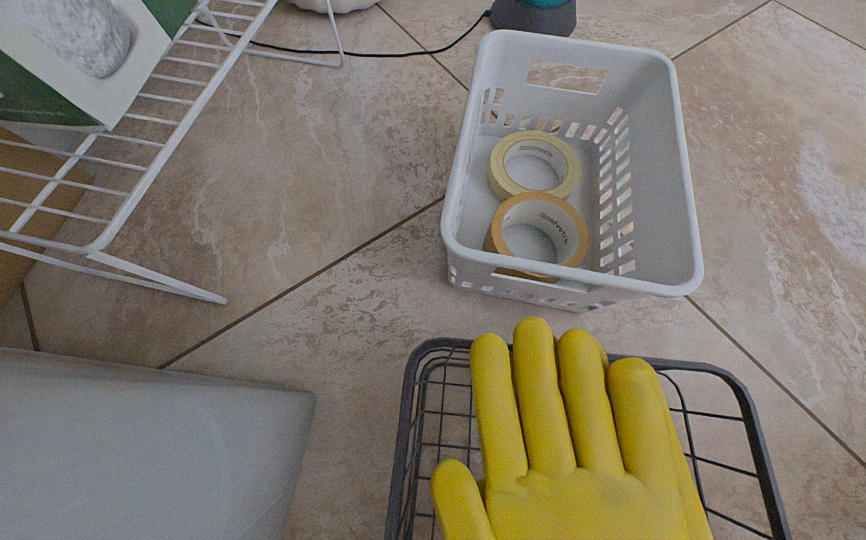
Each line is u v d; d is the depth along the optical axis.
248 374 0.275
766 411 0.267
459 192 0.242
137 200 0.183
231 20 0.464
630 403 0.136
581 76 0.424
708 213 0.343
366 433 0.258
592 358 0.144
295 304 0.300
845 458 0.254
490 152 0.368
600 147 0.349
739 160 0.371
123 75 0.200
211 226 0.331
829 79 0.426
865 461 0.254
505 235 0.326
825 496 0.244
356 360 0.280
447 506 0.120
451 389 0.272
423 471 0.248
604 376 0.152
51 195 0.318
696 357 0.284
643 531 0.117
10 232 0.172
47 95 0.170
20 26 0.151
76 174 0.336
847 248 0.328
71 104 0.176
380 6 0.480
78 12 0.173
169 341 0.285
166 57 0.226
